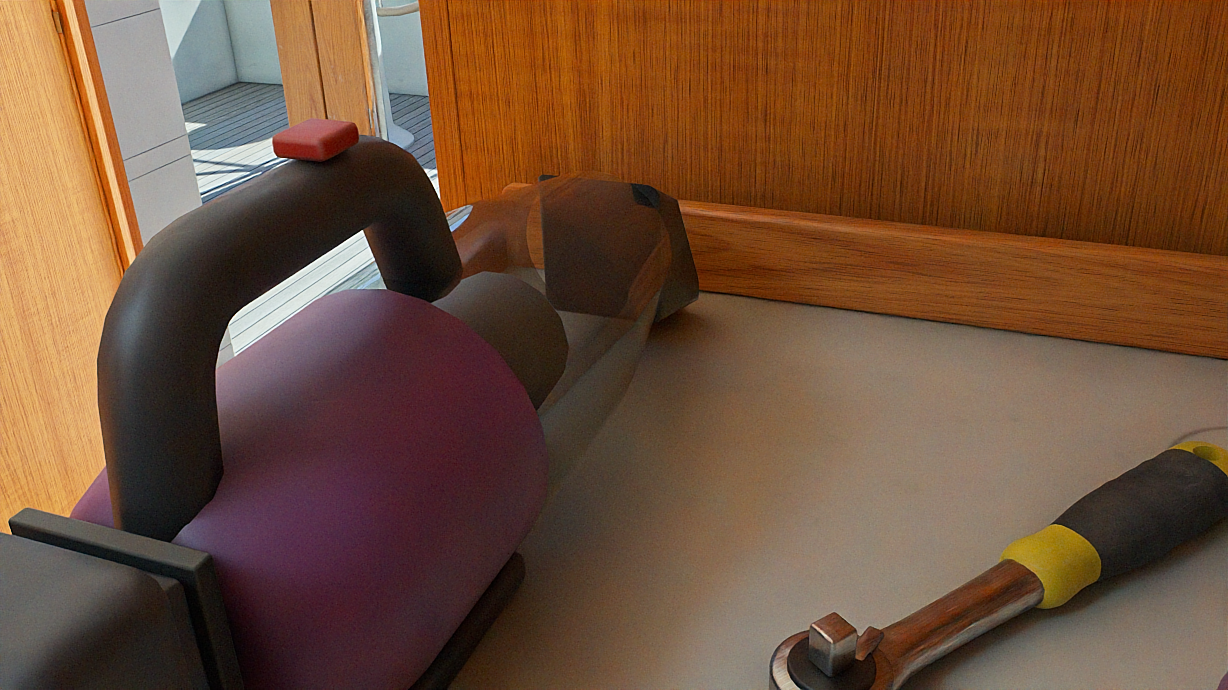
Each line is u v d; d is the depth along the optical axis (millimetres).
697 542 391
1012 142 520
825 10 525
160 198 2153
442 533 284
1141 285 490
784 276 551
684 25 553
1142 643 340
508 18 586
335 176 287
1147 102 492
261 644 250
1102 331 505
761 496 413
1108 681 326
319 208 278
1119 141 503
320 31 3465
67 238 1601
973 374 489
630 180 602
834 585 368
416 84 4377
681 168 588
